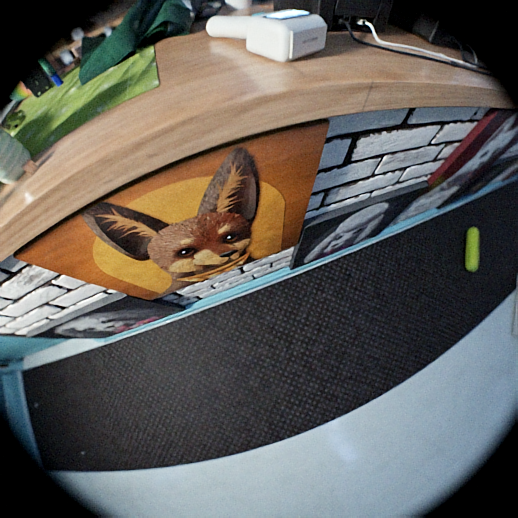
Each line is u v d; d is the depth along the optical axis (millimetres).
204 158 225
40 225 177
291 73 175
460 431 724
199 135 181
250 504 707
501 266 993
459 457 671
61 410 864
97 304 502
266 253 613
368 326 964
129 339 1002
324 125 234
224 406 885
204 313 1031
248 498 720
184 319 1025
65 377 933
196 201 291
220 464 789
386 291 1011
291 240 589
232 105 163
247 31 168
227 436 836
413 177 530
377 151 358
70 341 1007
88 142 163
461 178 621
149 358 968
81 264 299
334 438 806
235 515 684
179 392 911
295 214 447
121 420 861
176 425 857
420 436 755
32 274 283
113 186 190
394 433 781
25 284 294
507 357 811
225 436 836
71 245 248
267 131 227
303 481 740
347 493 695
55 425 829
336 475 738
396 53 204
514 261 993
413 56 205
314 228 567
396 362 895
